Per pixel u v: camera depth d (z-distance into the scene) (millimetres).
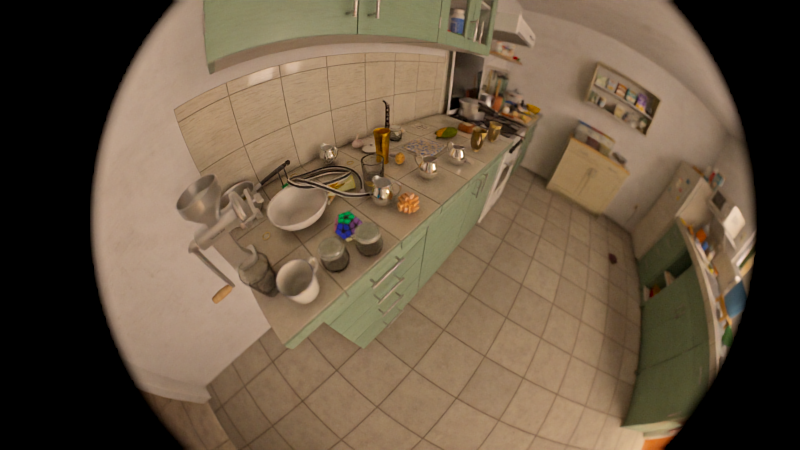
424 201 659
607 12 540
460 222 1213
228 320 676
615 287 1401
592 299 1326
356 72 710
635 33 529
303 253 475
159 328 259
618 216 2110
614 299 1306
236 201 324
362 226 464
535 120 1779
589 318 1201
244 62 336
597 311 1238
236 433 356
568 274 1518
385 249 515
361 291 585
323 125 749
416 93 1095
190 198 253
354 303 586
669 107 866
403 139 991
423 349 1074
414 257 834
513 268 1544
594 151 1726
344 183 626
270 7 161
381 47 719
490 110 1179
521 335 1148
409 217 603
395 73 879
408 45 820
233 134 444
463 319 1231
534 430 649
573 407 708
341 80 682
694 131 683
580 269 1559
